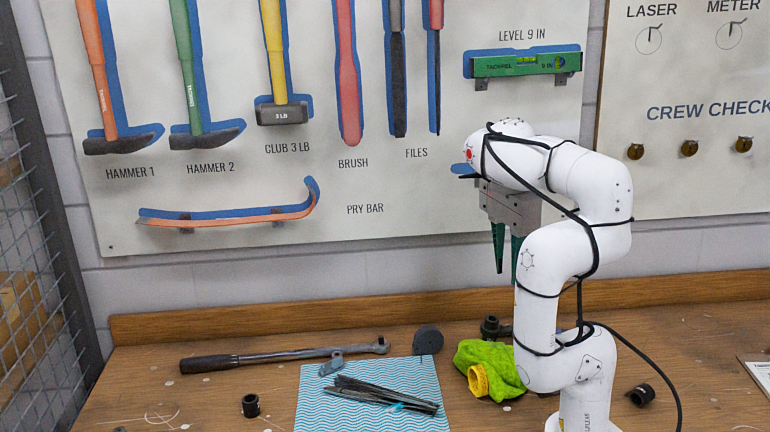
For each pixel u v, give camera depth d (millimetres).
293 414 1340
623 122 1454
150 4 1294
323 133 1418
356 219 1502
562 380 1008
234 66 1350
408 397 1326
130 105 1368
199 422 1332
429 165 1463
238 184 1450
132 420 1348
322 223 1500
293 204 1477
